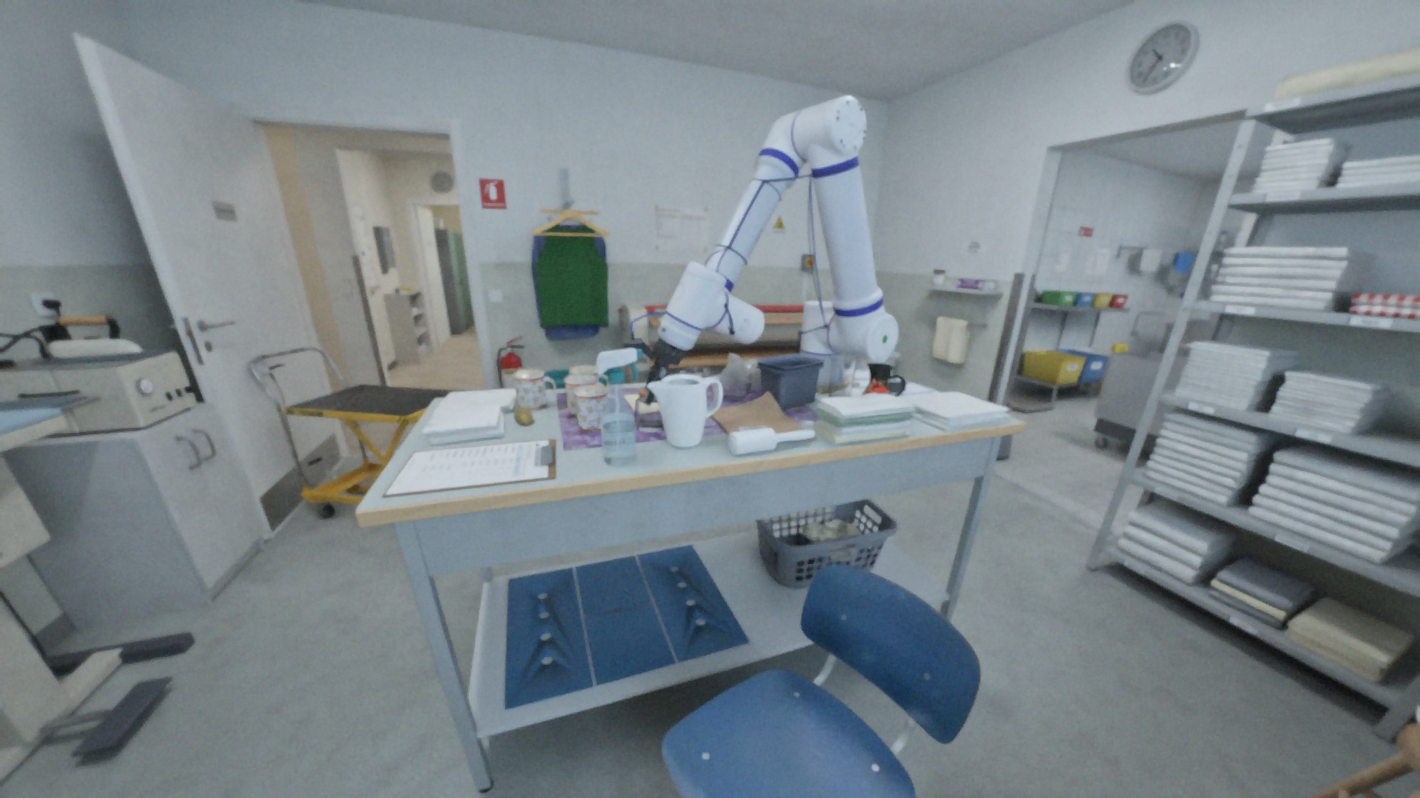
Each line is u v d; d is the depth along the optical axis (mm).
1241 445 1622
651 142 3053
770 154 1228
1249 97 1699
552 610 1496
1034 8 2121
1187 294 1681
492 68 2593
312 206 3744
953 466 1380
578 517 983
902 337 3753
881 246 3850
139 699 1263
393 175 5901
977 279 3017
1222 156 4255
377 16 2324
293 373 2484
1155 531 1913
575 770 1221
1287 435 1721
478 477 910
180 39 2080
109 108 1465
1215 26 1758
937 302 3307
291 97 2310
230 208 2044
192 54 2113
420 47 2438
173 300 1703
